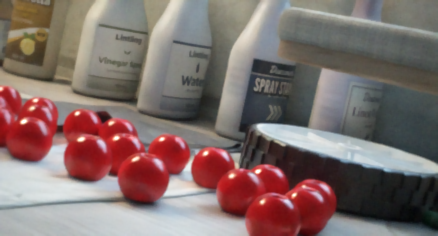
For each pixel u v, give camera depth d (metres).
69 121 0.592
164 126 0.773
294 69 0.843
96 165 0.476
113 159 0.510
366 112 0.751
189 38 0.854
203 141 0.727
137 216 0.427
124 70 0.941
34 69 0.981
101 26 0.909
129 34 0.932
